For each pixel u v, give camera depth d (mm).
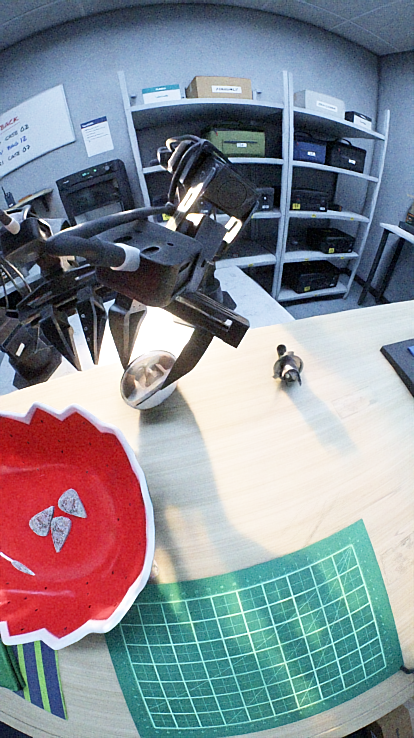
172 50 404
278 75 584
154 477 221
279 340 332
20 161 735
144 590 142
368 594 106
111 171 826
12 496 189
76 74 395
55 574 137
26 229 130
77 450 207
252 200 149
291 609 117
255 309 621
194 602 133
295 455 220
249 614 120
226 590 139
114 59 383
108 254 61
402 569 111
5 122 451
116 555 154
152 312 664
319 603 115
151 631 112
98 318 249
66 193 836
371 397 249
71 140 778
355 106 696
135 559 130
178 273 99
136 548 139
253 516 186
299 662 74
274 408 260
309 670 65
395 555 125
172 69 533
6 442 187
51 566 144
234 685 65
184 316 185
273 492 199
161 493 209
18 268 1126
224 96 572
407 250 1275
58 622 76
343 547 147
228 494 203
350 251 1495
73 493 197
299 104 629
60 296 219
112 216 68
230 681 69
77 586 127
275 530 174
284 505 188
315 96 536
